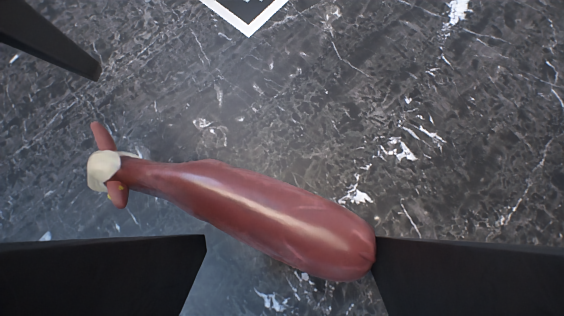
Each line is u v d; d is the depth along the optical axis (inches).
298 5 8.12
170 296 3.35
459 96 7.29
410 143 6.93
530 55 7.63
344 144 6.93
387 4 8.12
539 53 7.64
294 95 7.31
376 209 6.48
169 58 7.63
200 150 6.89
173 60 7.61
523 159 6.81
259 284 6.04
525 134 6.99
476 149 6.88
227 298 5.96
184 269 3.80
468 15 8.01
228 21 7.96
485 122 7.08
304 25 7.93
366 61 7.59
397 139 6.96
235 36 7.83
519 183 6.64
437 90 7.34
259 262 6.16
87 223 6.41
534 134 6.99
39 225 6.40
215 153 6.87
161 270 3.10
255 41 7.78
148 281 2.81
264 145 6.92
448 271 2.36
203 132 7.03
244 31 7.86
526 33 7.83
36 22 2.37
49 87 7.39
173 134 7.01
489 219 6.41
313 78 7.45
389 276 3.69
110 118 7.14
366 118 7.12
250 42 7.77
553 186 6.62
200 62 7.59
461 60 7.59
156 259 2.97
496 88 7.35
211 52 7.68
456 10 8.06
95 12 8.07
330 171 6.74
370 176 6.70
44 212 6.48
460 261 2.20
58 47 2.57
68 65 2.70
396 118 7.12
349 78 7.45
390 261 3.67
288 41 7.78
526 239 6.29
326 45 7.74
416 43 7.75
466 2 8.13
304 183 6.65
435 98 7.27
